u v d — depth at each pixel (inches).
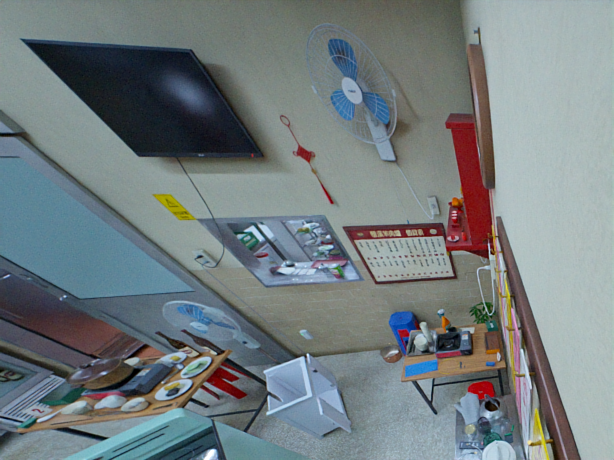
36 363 95.03
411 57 55.88
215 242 75.93
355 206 75.76
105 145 57.13
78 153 57.27
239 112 57.20
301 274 94.54
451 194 78.25
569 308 8.25
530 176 11.08
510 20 10.57
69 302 79.35
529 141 10.34
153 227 70.26
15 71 47.93
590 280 6.23
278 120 59.30
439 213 80.48
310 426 85.74
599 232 5.39
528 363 22.51
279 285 89.87
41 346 92.44
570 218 6.98
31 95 50.28
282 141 62.12
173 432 53.01
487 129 24.21
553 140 7.43
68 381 63.11
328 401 99.01
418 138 66.60
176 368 75.92
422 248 89.24
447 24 53.39
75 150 56.84
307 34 51.00
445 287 104.21
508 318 21.98
